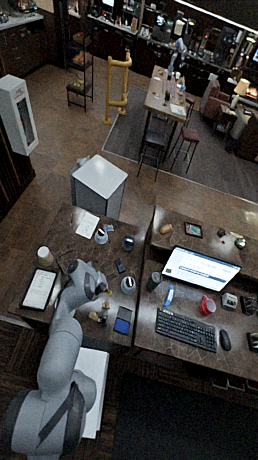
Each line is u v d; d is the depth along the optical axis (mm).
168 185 3413
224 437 1624
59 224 1508
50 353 494
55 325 596
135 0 5701
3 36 3542
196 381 1812
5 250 2087
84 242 1470
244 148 4466
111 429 1495
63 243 1424
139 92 5576
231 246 1397
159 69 4159
